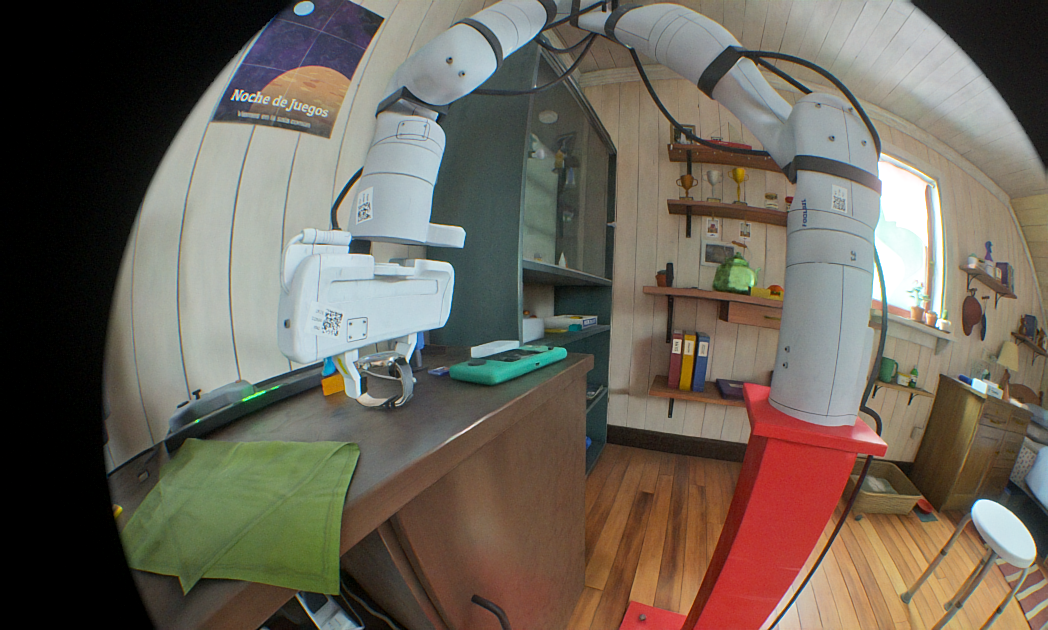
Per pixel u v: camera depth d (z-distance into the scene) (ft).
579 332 3.257
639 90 3.323
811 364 0.696
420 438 0.607
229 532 0.176
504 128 1.468
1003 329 1.980
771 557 0.883
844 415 0.697
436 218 1.845
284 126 0.445
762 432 0.727
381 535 0.513
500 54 0.431
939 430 3.085
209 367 0.539
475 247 1.838
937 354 2.998
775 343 4.243
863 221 0.497
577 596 2.107
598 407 4.818
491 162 1.586
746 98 0.588
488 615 0.857
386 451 0.535
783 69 2.146
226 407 0.488
